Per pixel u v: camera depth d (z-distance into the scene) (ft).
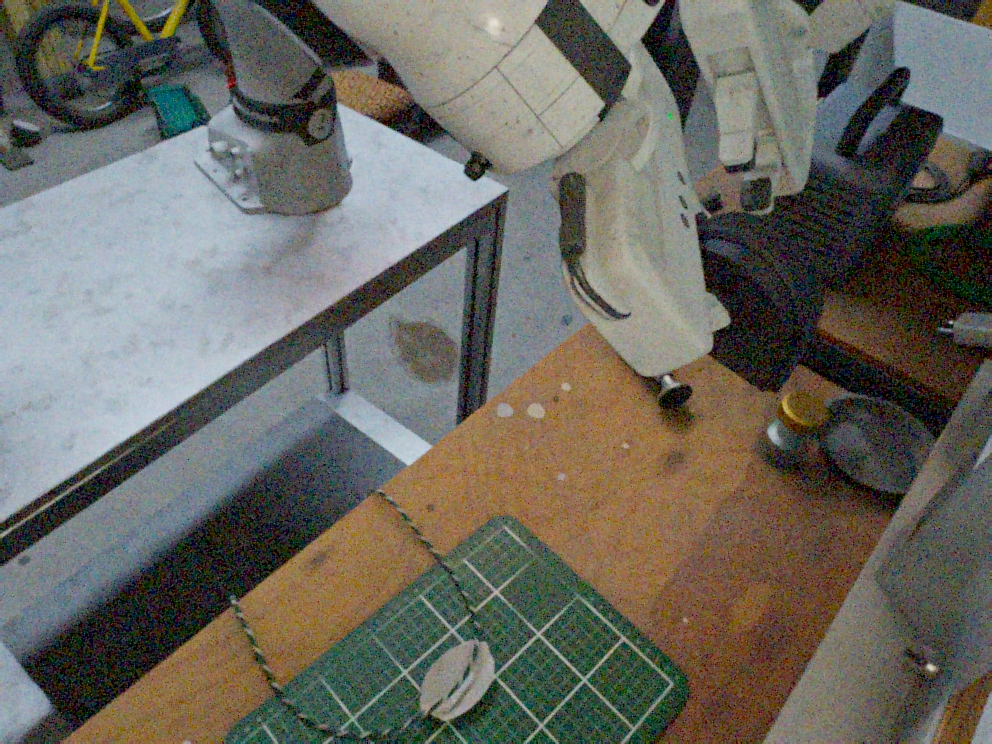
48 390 2.307
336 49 1.046
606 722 1.807
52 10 7.663
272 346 2.533
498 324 6.732
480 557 2.091
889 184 2.536
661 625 2.004
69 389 2.316
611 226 0.994
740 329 1.316
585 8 0.924
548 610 1.997
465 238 3.231
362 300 2.838
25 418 2.226
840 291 2.881
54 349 2.427
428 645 1.905
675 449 2.434
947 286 2.925
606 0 0.955
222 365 2.437
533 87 0.942
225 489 4.349
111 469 2.226
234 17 2.507
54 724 3.706
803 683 1.511
